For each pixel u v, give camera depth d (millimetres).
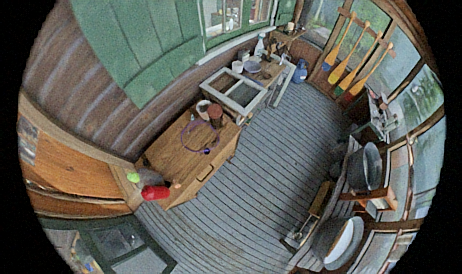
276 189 1291
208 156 718
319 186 1267
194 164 694
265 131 1628
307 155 1472
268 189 1295
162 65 468
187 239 986
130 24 233
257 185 1319
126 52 296
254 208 1197
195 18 439
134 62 353
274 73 1034
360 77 1162
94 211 484
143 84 440
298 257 559
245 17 741
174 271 698
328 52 1368
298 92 1975
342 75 1475
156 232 975
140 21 256
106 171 1144
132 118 577
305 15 1206
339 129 1655
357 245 310
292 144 1545
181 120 824
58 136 145
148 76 439
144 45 343
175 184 634
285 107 1814
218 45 766
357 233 413
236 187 1310
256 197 1256
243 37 840
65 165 398
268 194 1268
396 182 934
